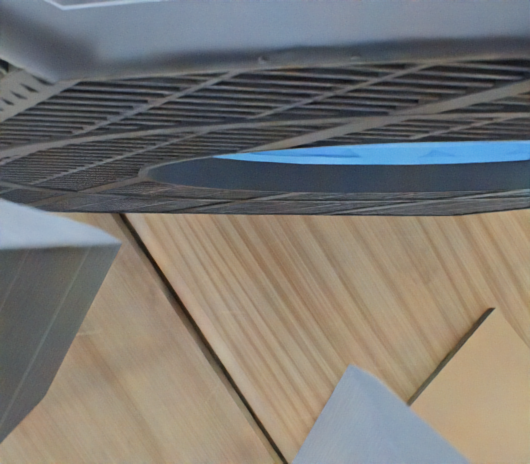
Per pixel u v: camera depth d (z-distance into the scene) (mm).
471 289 361
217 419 329
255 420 340
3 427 68
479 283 362
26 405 70
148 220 324
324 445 66
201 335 333
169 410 324
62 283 63
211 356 331
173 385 324
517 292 367
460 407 354
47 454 311
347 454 60
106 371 317
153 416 322
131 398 320
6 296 56
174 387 324
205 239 330
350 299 346
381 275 350
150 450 321
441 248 358
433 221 357
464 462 58
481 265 363
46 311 63
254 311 334
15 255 54
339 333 344
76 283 66
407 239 354
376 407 61
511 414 360
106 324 318
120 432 318
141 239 325
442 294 357
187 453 325
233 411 331
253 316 334
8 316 58
